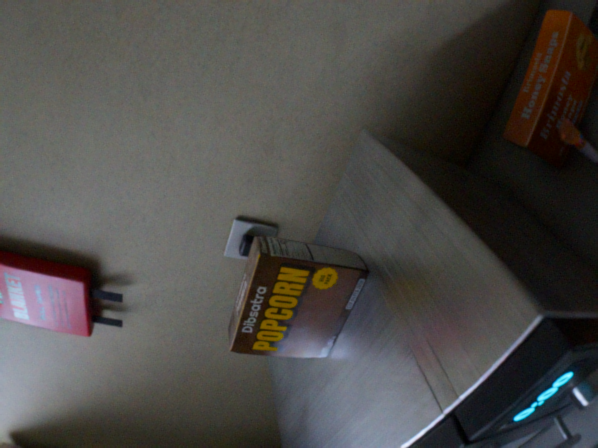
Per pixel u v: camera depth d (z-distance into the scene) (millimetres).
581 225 376
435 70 506
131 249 593
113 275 618
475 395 215
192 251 621
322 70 480
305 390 479
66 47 383
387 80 505
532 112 374
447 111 552
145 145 493
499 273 219
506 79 532
